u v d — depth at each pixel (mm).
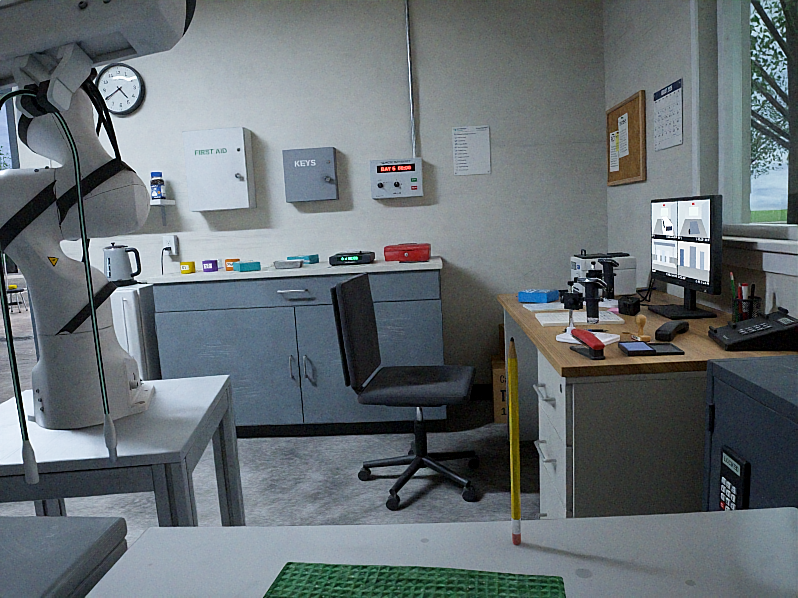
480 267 3469
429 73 3330
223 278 2960
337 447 2943
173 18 422
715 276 1771
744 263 1872
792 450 965
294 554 480
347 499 2377
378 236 3474
